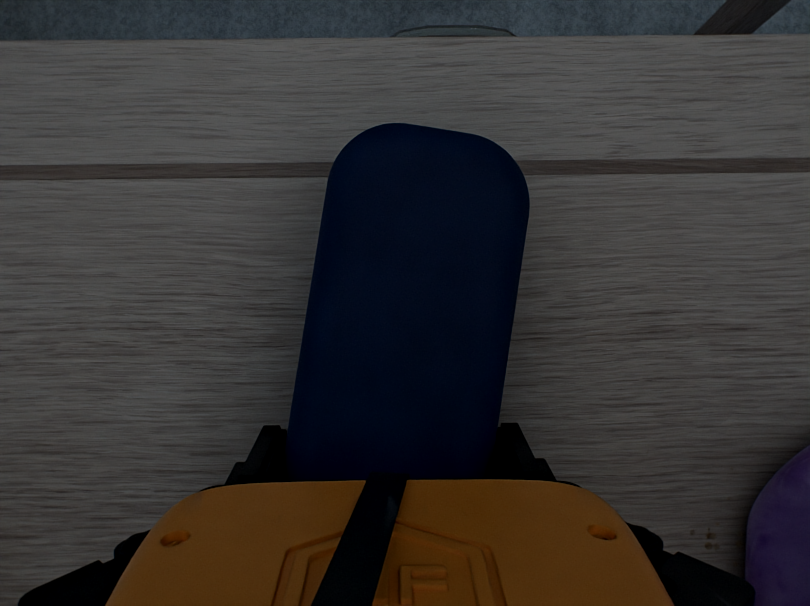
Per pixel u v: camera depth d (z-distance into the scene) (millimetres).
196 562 123
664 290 237
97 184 237
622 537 132
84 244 236
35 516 232
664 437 235
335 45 240
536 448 234
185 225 237
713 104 240
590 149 239
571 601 111
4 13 770
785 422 235
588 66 240
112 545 232
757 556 218
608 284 237
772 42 241
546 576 117
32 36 769
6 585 231
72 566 232
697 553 233
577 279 237
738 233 238
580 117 239
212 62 239
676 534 234
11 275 236
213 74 239
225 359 235
